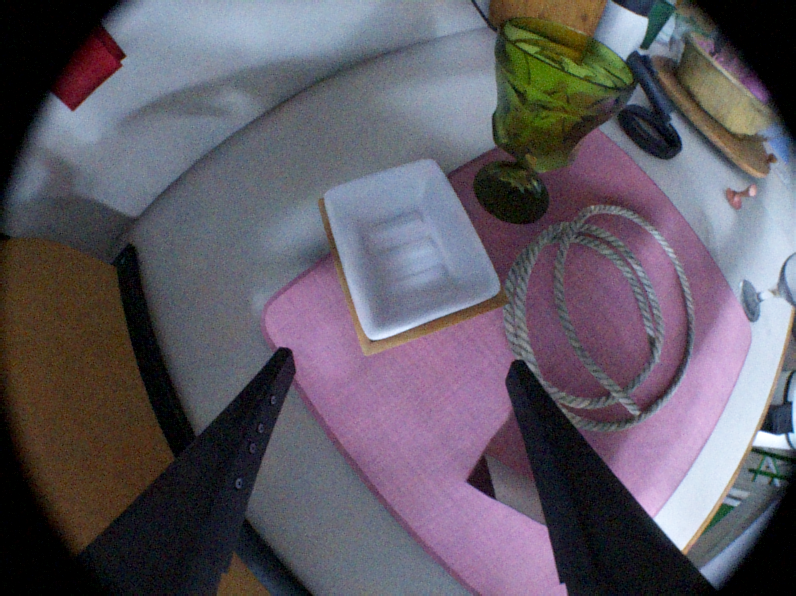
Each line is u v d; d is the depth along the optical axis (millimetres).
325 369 208
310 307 220
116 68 67
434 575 166
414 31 307
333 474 192
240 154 276
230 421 61
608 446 182
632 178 246
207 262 241
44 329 101
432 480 185
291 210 250
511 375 93
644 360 198
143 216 266
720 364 189
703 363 191
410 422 196
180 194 269
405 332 176
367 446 193
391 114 278
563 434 64
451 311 166
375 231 207
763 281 212
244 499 53
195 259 243
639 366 197
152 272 243
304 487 189
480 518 175
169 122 215
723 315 201
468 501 179
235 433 58
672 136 252
